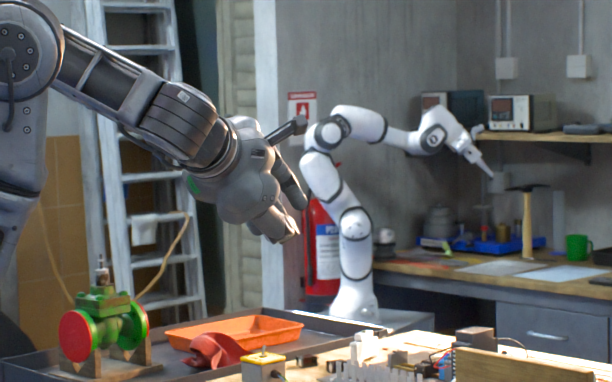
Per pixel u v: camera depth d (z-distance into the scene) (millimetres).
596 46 4690
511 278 4229
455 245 4826
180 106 1490
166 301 6097
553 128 4691
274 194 1661
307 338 3097
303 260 4640
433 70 5092
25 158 1358
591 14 4695
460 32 5163
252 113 6116
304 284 4622
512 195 5038
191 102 1492
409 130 5010
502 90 5029
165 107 1493
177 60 6231
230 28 6167
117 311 2740
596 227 4759
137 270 6497
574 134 4381
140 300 6267
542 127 4642
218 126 1559
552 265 4477
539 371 1805
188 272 6334
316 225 4497
